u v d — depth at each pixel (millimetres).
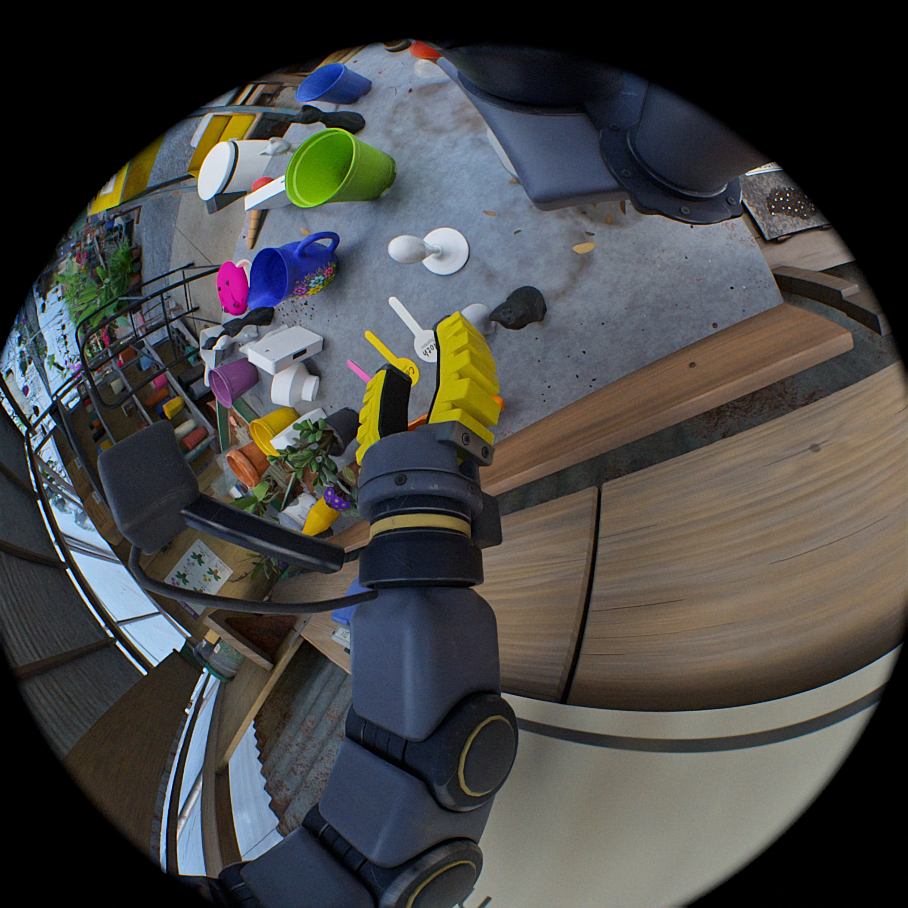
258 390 635
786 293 198
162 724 500
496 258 257
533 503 503
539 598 199
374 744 66
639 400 235
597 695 113
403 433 96
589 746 84
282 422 590
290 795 272
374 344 415
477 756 56
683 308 201
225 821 147
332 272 308
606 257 205
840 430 53
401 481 88
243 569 2071
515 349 341
